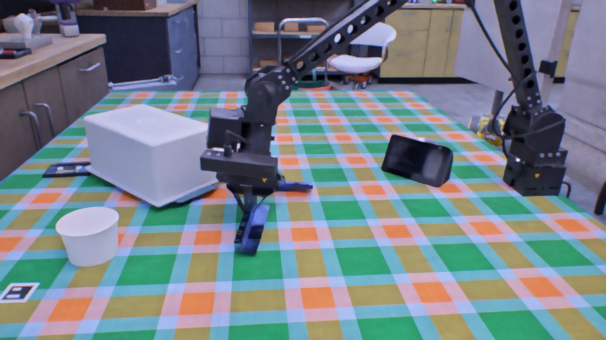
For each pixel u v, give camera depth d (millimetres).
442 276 681
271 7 5364
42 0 4712
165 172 837
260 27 5110
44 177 979
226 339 554
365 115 1484
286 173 1030
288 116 1456
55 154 1111
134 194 877
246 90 777
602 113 1785
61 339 549
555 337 568
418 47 5066
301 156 1130
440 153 976
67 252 686
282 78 749
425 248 752
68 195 906
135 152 845
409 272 689
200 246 744
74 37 1809
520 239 784
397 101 1664
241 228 750
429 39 5042
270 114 762
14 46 1447
